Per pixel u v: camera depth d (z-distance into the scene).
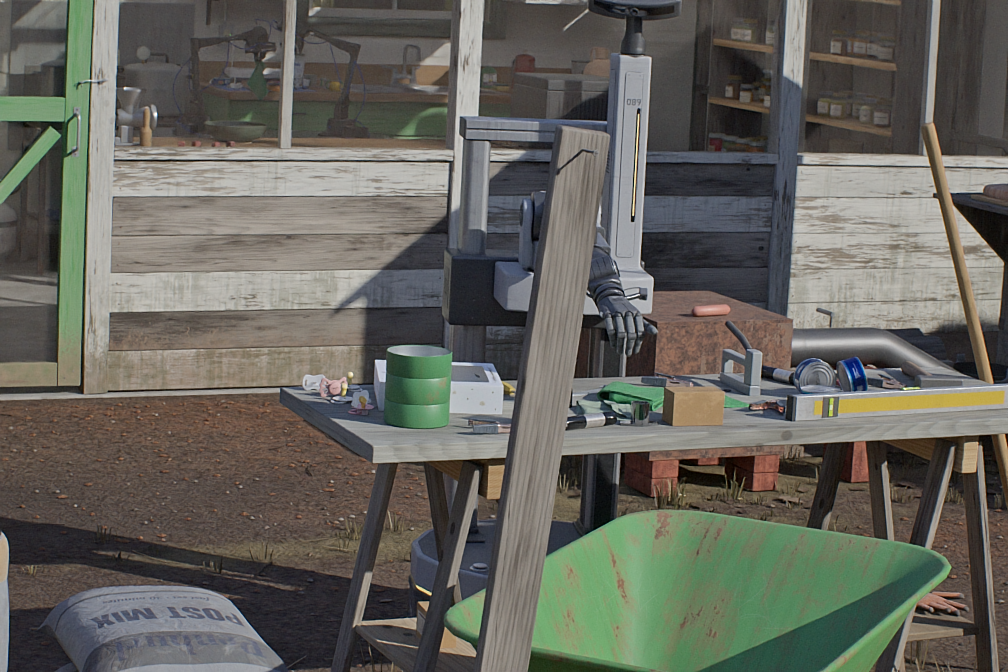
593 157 2.818
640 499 7.528
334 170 8.907
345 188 8.936
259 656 4.493
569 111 9.456
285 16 8.748
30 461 7.604
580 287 2.840
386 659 5.770
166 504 7.150
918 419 5.077
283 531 6.915
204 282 8.786
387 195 9.005
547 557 4.339
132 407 8.523
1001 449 5.625
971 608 6.432
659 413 5.016
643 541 4.601
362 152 8.920
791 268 9.727
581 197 2.821
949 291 10.046
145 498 7.208
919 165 9.866
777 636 4.419
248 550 6.546
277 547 6.738
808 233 9.739
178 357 8.794
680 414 4.891
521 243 5.682
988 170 10.022
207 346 8.831
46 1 11.737
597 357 5.949
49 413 8.346
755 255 9.655
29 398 8.580
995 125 10.619
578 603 4.364
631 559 4.565
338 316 9.010
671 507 7.437
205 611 4.688
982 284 10.106
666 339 7.469
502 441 4.676
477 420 4.766
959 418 5.108
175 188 8.683
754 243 9.644
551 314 2.831
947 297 10.047
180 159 8.672
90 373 8.658
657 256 9.484
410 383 4.729
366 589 5.131
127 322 8.698
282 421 8.423
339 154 8.887
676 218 9.487
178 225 8.711
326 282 8.969
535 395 2.841
